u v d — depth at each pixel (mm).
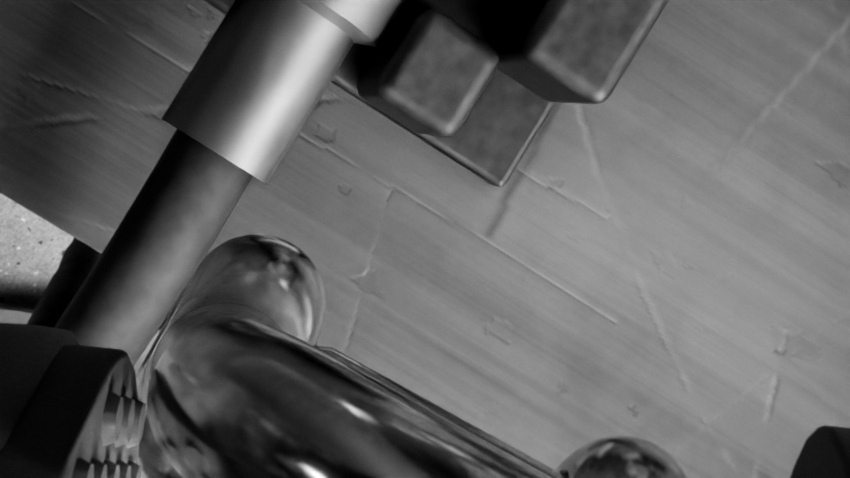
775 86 259
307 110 227
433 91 226
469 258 254
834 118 261
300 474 97
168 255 224
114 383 114
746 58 258
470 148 249
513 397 257
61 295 395
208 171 224
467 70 227
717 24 257
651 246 258
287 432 98
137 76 246
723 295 260
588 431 258
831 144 261
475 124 249
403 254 253
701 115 258
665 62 257
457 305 255
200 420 102
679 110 257
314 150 250
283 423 98
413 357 254
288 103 224
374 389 100
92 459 109
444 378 255
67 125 245
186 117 224
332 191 251
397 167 252
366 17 224
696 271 259
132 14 246
